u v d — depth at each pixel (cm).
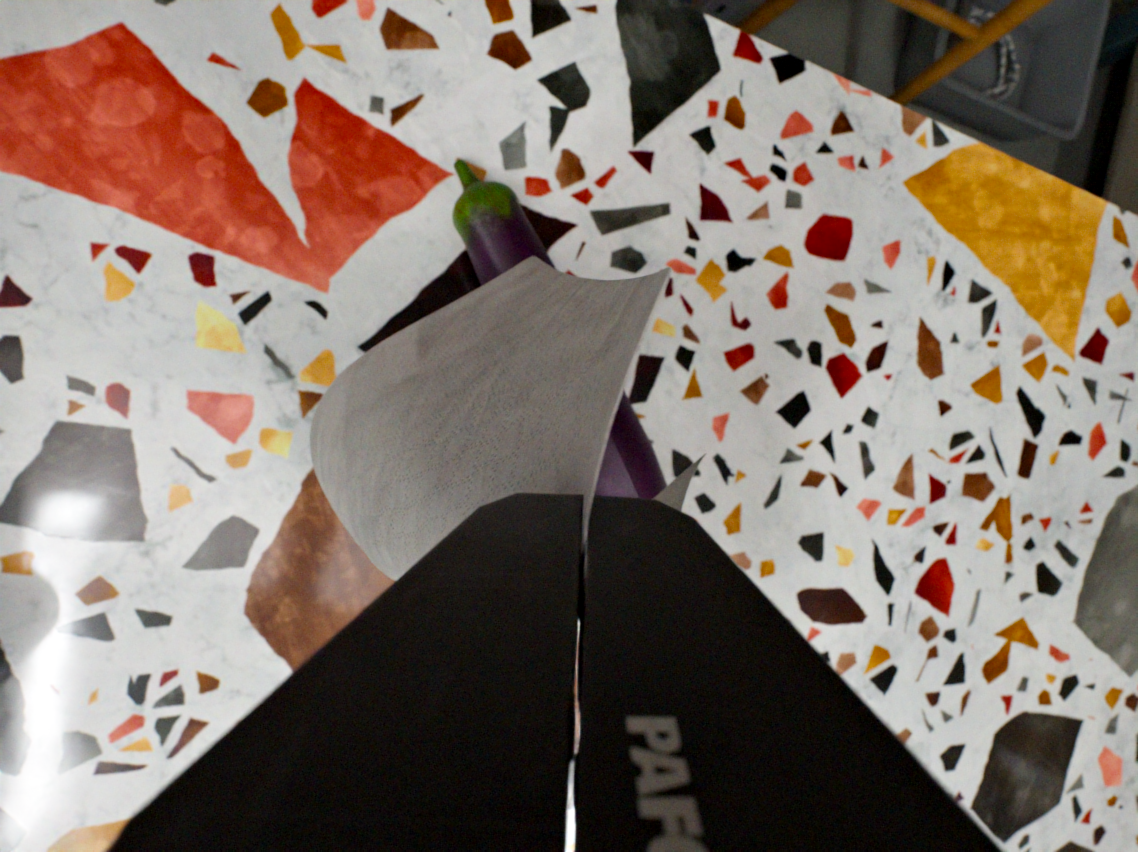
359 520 22.8
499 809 5.6
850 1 130.1
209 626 32.6
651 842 5.4
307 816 5.6
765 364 40.2
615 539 9.5
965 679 46.6
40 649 30.7
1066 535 48.3
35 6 28.8
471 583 8.5
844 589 43.1
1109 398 48.5
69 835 31.6
